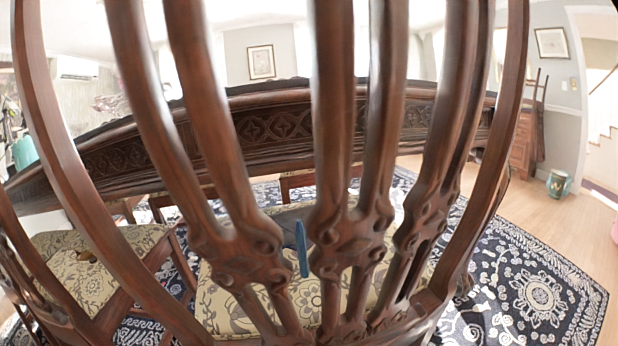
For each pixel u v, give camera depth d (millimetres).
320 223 114
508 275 559
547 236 616
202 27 56
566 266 352
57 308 172
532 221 805
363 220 120
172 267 984
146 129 72
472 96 98
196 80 65
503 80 126
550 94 941
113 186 300
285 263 132
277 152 336
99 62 1837
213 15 2010
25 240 102
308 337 181
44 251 326
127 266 125
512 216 946
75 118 1556
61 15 496
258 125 324
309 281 309
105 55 1776
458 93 89
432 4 1747
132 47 51
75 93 1479
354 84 75
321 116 84
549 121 1060
